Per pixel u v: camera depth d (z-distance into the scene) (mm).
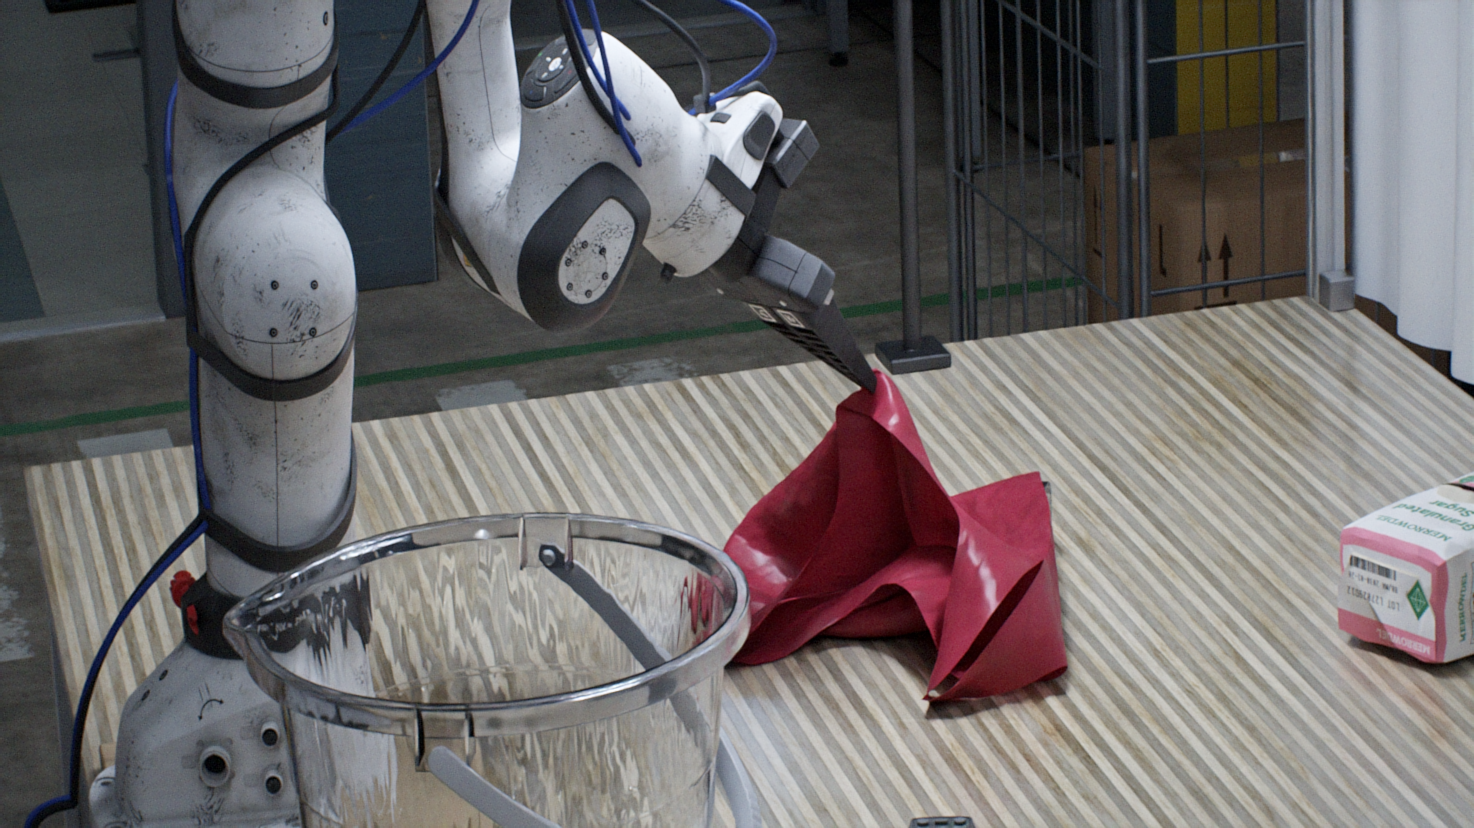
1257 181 5465
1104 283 5128
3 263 7508
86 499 3567
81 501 3562
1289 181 5456
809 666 3115
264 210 2710
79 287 7332
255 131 2794
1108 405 3653
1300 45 5033
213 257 2716
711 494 3491
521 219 2932
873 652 3134
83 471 3638
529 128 2935
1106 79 7753
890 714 3018
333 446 2802
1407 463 3465
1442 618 3015
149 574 2803
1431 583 3008
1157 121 7661
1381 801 2821
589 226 2923
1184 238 5363
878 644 3149
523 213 2932
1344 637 3107
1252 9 7545
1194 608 3181
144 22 7000
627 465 3573
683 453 3595
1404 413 3587
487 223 2971
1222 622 3150
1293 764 2889
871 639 3160
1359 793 2835
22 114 8572
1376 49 3843
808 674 3100
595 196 2922
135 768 2822
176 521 3500
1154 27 7626
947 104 5695
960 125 7701
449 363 6786
